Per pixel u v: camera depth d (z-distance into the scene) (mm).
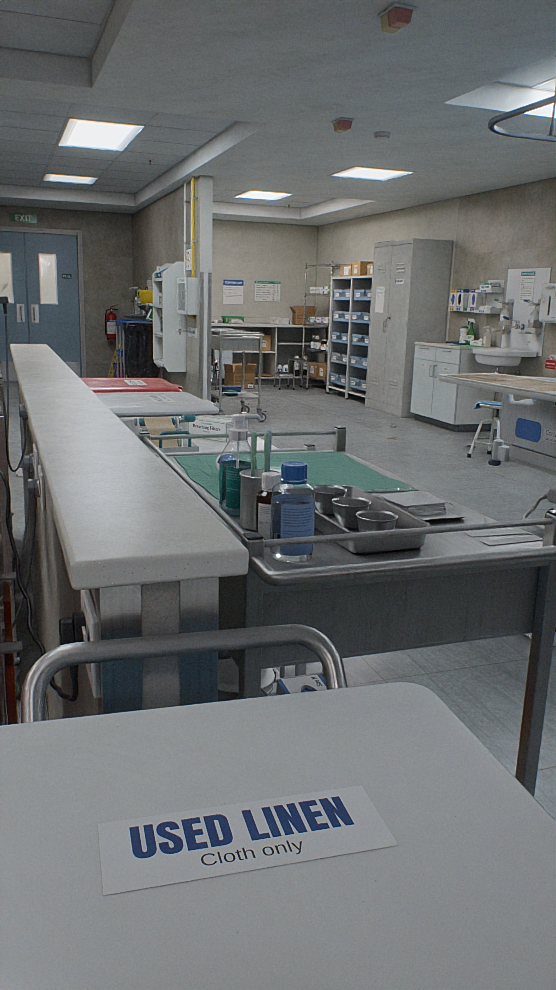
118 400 2730
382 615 1103
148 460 1216
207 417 2347
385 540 1111
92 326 11258
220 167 6965
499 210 7721
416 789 599
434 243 8448
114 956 439
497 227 7766
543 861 525
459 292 8327
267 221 11593
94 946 445
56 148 7126
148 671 816
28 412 1706
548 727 2381
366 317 9604
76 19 3771
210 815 560
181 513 923
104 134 6429
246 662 1018
